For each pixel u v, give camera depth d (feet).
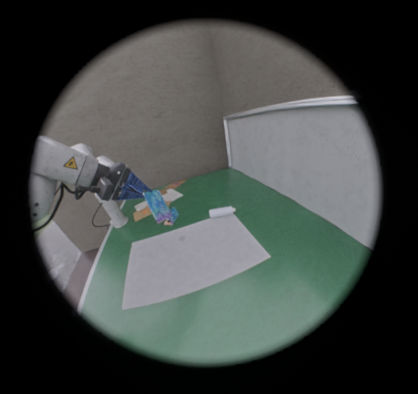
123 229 2.577
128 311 1.109
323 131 1.456
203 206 2.906
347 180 1.329
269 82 2.336
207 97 4.381
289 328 0.774
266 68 2.202
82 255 5.149
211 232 2.150
